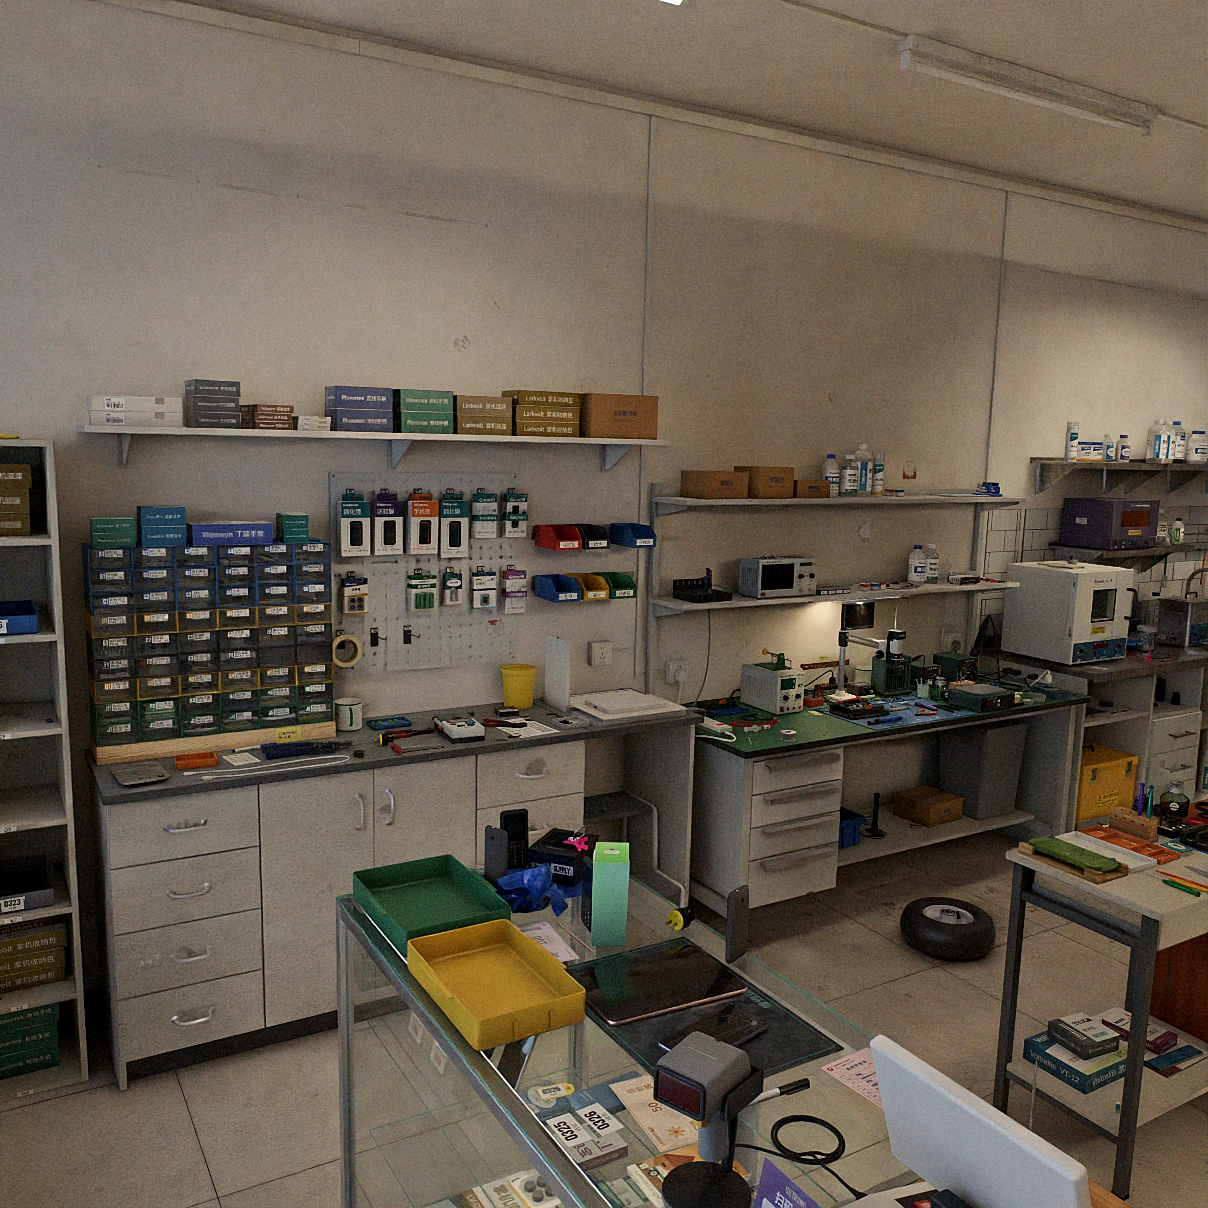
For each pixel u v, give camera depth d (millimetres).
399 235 3406
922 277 4576
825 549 4512
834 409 4429
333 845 3094
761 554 4340
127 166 2988
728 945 1771
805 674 4554
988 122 4005
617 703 3648
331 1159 2650
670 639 4169
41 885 2966
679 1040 1526
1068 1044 2805
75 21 2875
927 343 4646
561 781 3460
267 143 3167
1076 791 4675
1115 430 5394
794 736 3748
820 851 3869
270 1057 3081
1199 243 5534
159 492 3151
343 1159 2070
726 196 4013
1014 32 3138
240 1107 2847
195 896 2869
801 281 4249
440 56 3391
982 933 3744
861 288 4412
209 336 3161
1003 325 4872
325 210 3279
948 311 4683
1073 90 3548
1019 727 4682
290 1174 2593
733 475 3937
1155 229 5334
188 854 2887
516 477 3708
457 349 3559
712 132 3943
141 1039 2892
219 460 3225
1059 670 4708
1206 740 5423
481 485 3646
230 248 3156
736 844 3712
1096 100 3612
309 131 3222
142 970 2868
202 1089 2921
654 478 4026
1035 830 4721
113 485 3085
